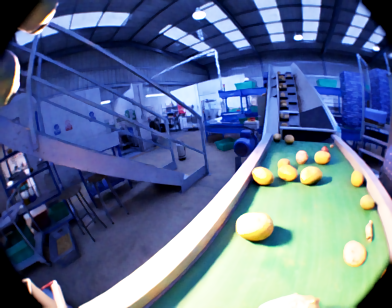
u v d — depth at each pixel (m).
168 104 8.003
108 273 0.695
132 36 5.566
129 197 1.962
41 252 0.416
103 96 5.609
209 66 12.385
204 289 0.183
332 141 1.010
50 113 1.858
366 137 1.009
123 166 1.216
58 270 0.453
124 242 1.102
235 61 10.700
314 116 1.359
